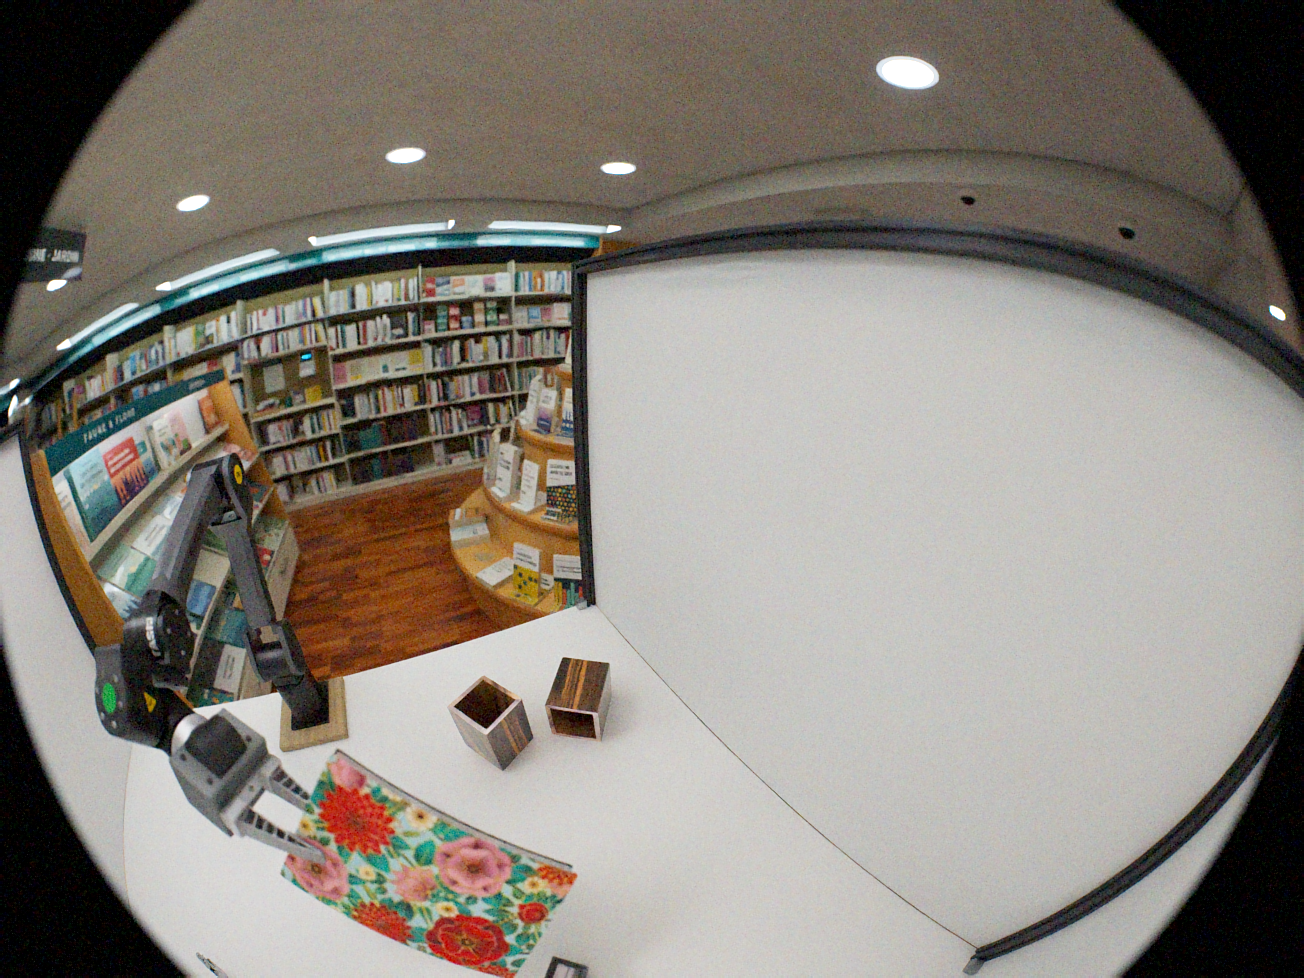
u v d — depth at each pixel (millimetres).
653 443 542
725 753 532
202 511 282
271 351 2441
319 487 3185
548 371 4100
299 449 2898
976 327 199
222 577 1143
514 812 425
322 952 142
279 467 2802
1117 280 98
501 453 2044
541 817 424
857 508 312
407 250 2823
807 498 354
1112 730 125
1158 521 110
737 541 445
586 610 832
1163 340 89
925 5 347
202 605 933
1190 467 86
